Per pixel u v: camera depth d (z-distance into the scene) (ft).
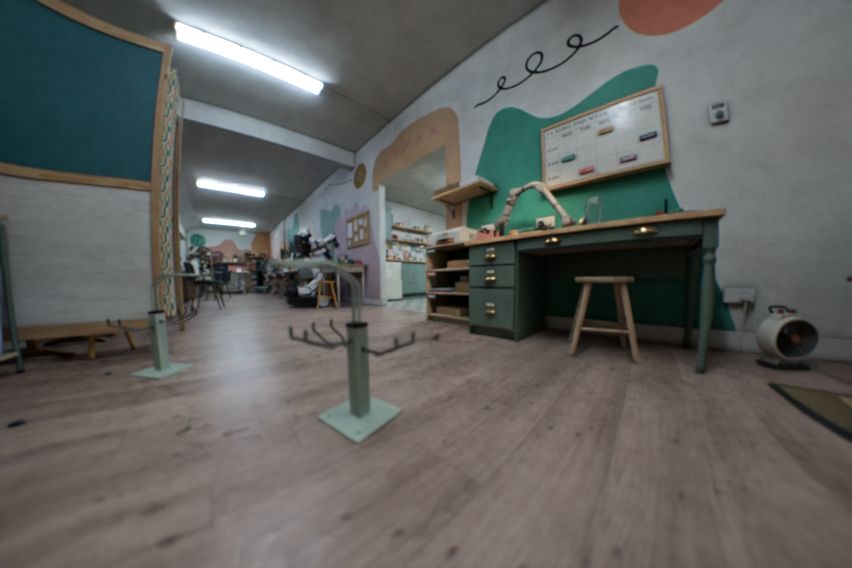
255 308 12.268
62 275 3.131
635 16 4.151
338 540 1.115
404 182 14.549
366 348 2.325
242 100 9.227
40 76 2.727
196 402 2.481
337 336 5.879
